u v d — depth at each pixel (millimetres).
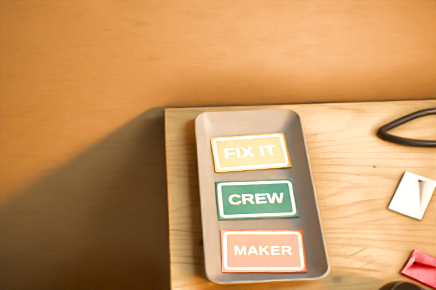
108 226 1031
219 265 745
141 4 810
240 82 885
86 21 820
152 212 1018
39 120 905
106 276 1099
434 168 834
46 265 1076
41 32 826
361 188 815
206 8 818
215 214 784
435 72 892
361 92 905
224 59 863
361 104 894
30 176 963
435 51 872
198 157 812
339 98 909
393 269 751
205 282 740
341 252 763
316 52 864
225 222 782
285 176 821
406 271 747
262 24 835
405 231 780
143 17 821
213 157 832
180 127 867
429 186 814
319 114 883
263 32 842
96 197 994
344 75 887
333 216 791
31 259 1066
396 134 865
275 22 834
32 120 904
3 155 937
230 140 848
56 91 879
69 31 827
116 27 827
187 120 874
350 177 824
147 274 1101
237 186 807
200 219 787
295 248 759
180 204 799
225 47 852
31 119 903
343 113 884
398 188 812
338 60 873
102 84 876
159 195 998
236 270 742
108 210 1011
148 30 832
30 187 975
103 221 1024
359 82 895
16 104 887
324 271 728
